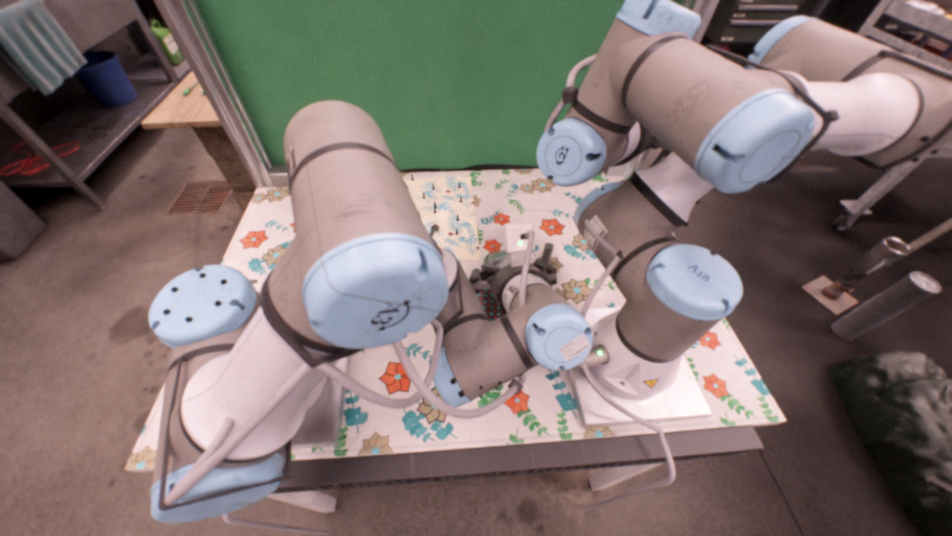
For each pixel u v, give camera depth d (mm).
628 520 1065
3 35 1378
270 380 223
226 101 634
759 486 1124
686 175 400
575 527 1053
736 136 205
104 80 2103
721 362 539
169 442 256
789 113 193
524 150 826
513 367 348
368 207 180
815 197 2064
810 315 1540
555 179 347
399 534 1037
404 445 460
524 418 484
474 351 351
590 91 311
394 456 454
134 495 1083
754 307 1563
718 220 1922
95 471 1121
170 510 250
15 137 1962
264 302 200
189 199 1987
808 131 206
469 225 719
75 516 1044
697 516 1072
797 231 1877
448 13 594
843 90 246
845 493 1111
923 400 1103
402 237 171
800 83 225
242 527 1039
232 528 1037
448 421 480
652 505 1090
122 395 1277
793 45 337
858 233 1876
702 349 553
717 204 2007
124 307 1516
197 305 329
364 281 158
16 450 1152
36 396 1267
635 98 271
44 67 1530
